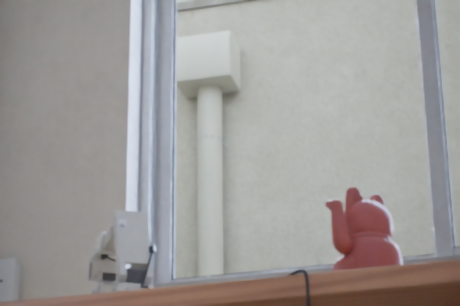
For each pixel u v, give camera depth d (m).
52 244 2.539
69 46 2.709
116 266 2.034
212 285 1.579
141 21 2.765
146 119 2.678
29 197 2.595
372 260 1.638
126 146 2.580
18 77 2.713
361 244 1.651
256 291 1.561
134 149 2.619
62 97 2.665
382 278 1.524
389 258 1.652
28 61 2.722
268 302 1.565
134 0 2.734
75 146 2.612
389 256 1.653
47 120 2.653
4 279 2.501
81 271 2.500
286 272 2.362
